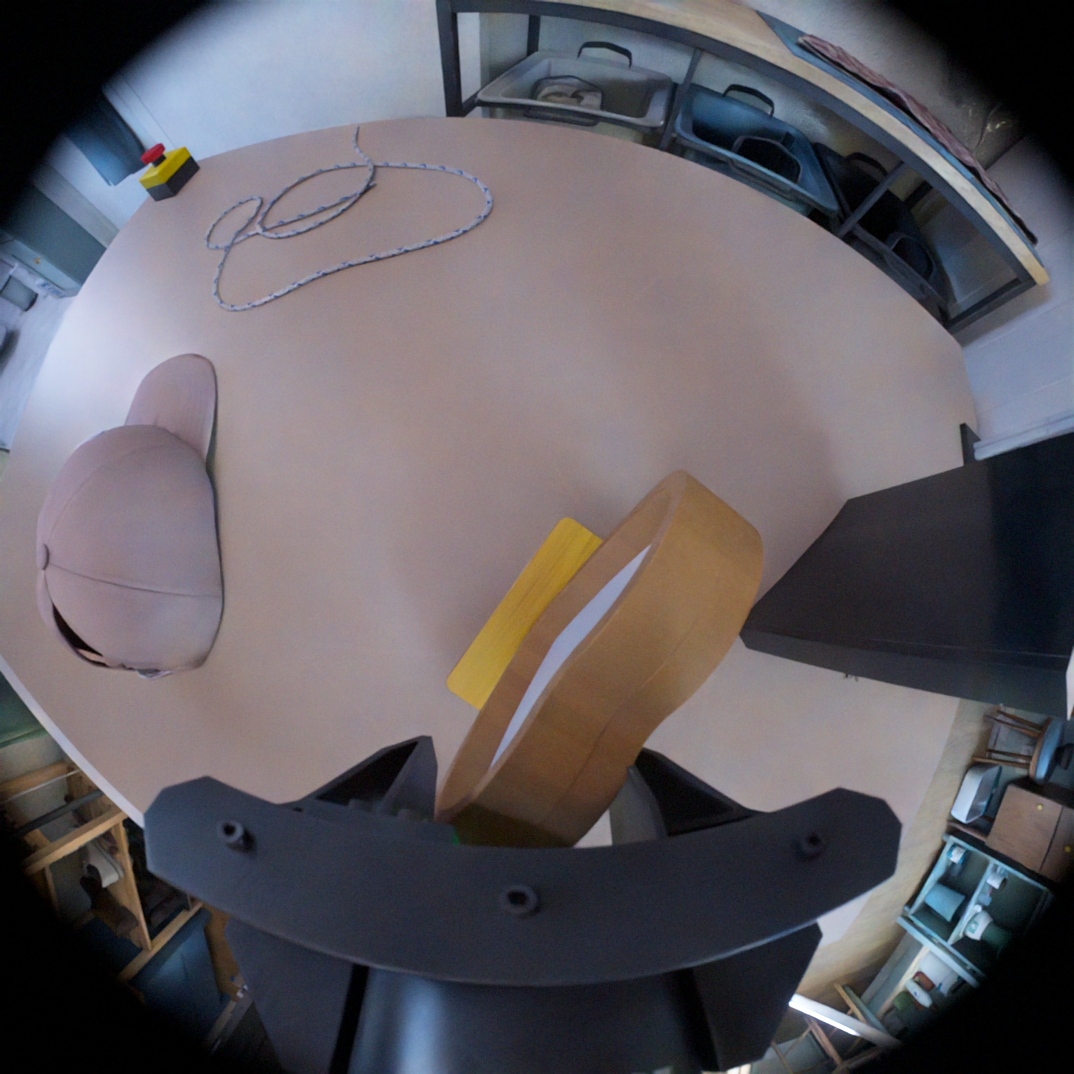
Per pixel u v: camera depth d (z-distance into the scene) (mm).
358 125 279
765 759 231
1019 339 253
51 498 99
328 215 256
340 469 233
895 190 408
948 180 167
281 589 222
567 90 405
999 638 60
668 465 248
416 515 234
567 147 284
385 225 257
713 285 270
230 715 206
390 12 217
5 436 773
